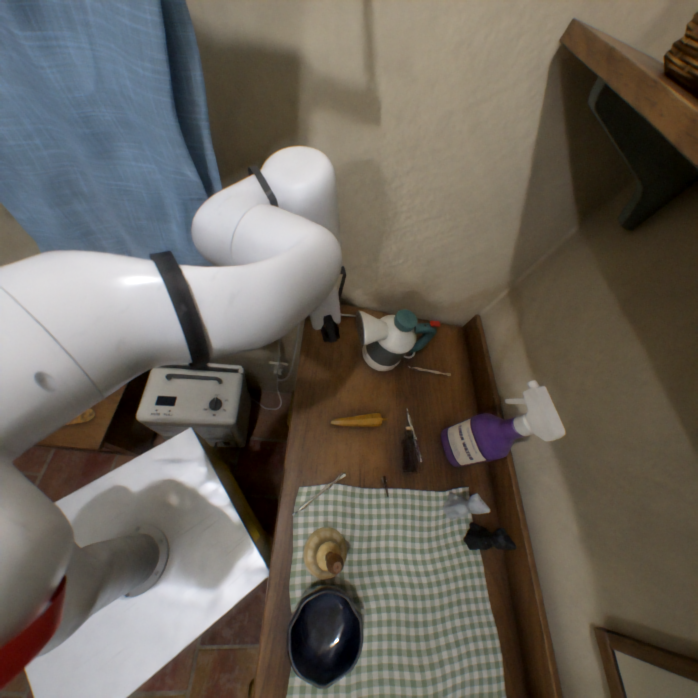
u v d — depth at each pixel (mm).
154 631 517
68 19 199
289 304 205
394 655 482
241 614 1092
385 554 551
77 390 141
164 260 158
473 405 769
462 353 847
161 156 278
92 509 578
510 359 723
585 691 439
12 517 97
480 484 668
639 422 435
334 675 407
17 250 713
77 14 198
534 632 508
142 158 289
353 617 465
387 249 668
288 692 429
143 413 910
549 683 465
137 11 192
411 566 553
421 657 488
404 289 787
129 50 210
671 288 420
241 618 1087
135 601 530
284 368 1256
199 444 685
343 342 763
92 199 331
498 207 563
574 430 534
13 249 710
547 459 579
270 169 260
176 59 234
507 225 597
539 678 483
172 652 510
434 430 706
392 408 706
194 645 1019
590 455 498
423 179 522
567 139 453
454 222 597
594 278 541
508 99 412
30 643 104
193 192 314
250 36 365
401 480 628
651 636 376
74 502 576
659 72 264
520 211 568
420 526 590
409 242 648
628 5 323
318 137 469
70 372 135
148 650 503
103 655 486
